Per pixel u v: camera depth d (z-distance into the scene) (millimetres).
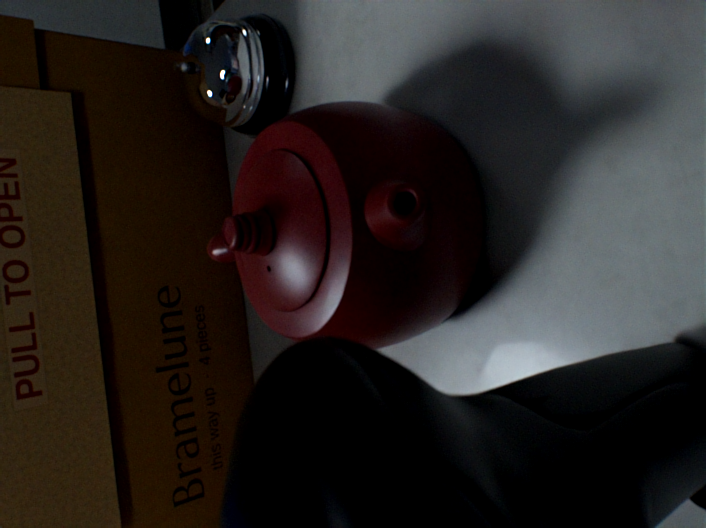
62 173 291
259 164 209
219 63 283
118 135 318
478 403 105
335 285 187
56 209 287
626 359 140
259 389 97
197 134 348
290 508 72
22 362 271
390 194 161
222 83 285
